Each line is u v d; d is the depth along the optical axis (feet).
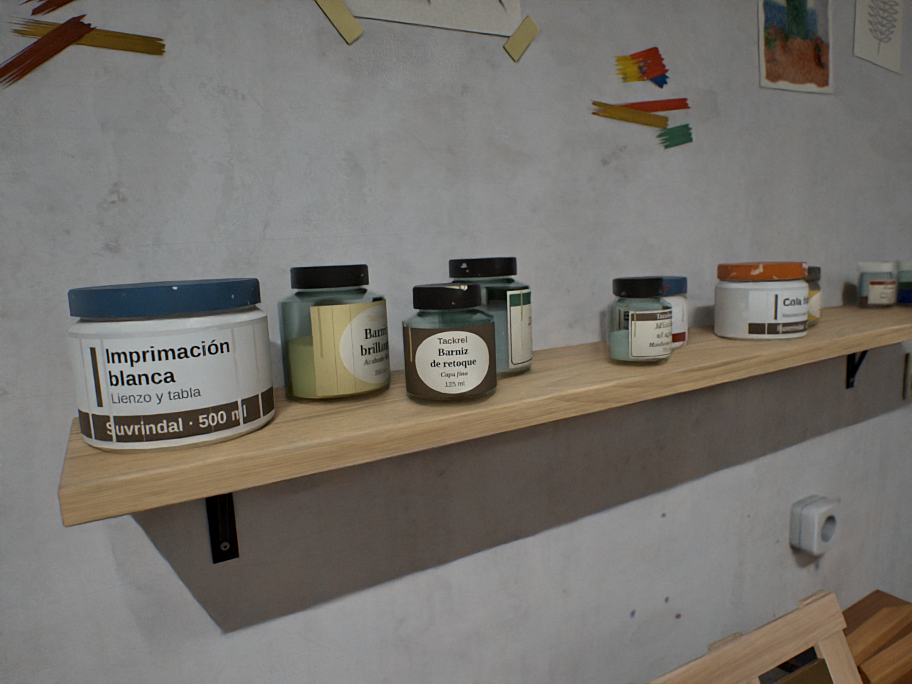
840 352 2.006
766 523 2.815
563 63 1.950
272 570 1.638
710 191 2.371
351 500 1.735
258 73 1.487
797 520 2.881
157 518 1.476
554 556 2.154
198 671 1.563
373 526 1.779
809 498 2.950
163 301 1.044
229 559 1.563
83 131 1.315
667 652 2.543
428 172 1.749
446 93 1.751
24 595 1.347
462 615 1.976
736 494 2.668
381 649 1.836
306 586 1.692
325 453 1.127
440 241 1.792
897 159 3.094
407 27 1.670
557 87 1.947
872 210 3.012
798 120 2.619
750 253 2.539
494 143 1.850
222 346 1.100
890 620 3.054
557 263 2.021
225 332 1.103
